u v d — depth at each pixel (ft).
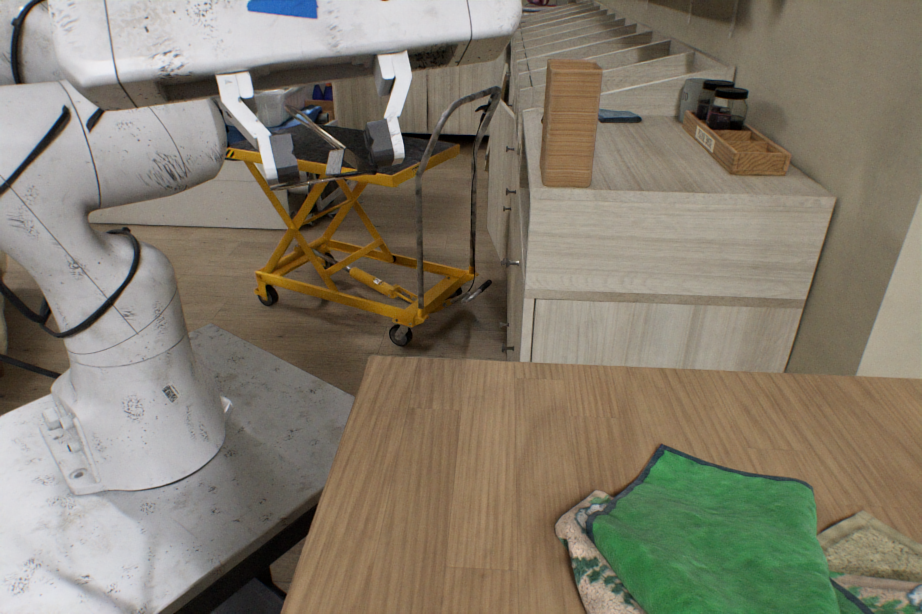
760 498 1.342
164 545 1.977
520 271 4.138
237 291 8.861
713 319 3.546
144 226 10.925
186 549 1.965
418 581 1.208
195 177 1.974
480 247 10.323
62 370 7.132
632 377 1.809
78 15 0.847
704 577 1.066
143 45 0.864
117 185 1.815
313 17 0.917
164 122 1.830
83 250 1.809
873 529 1.316
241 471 2.265
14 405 6.571
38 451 2.342
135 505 2.119
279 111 10.199
